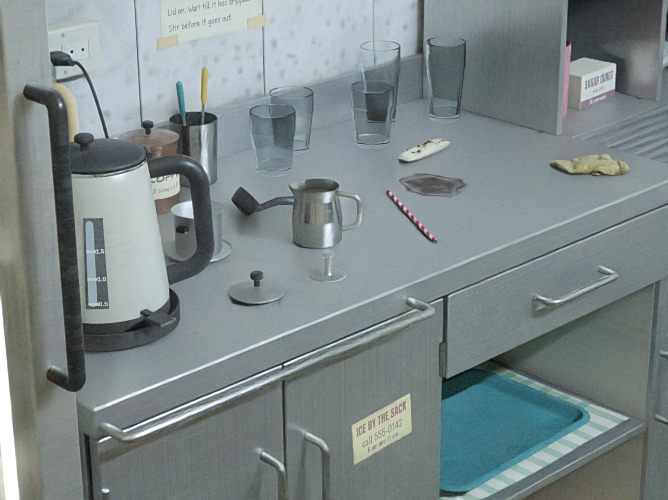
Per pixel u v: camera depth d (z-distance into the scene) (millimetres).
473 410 2695
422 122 2724
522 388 2730
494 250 2189
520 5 2632
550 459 2544
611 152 2568
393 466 2173
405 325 2017
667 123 2712
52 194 1581
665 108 2792
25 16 1504
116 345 1894
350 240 2222
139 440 1753
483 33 2707
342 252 2182
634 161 2526
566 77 2714
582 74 2773
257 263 2148
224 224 2283
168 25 2431
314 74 2676
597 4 2862
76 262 1561
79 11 2314
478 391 2760
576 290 2305
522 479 2488
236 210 2336
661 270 2514
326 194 2169
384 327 2001
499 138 2639
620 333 2649
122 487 1834
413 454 2197
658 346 2611
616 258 2416
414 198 2377
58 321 1629
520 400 2726
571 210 2325
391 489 2184
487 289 2213
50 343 1629
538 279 2291
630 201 2387
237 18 2524
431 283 2112
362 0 2709
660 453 2756
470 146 2602
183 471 1896
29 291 1593
